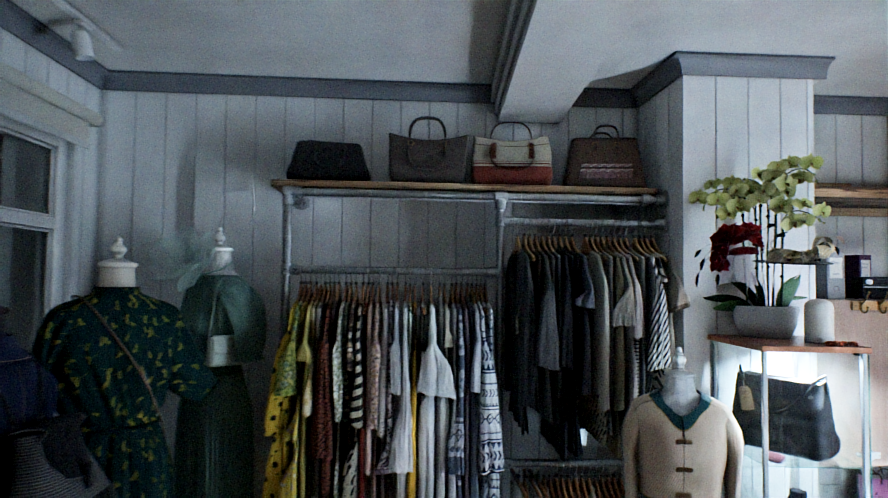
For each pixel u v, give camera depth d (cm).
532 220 258.8
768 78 252.2
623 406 234.2
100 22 223.9
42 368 157.2
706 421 202.5
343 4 206.0
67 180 258.2
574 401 241.0
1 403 133.7
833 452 207.4
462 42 237.4
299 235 283.8
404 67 266.1
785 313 226.8
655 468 204.4
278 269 282.5
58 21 223.8
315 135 286.4
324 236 284.7
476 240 289.7
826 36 228.4
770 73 251.1
